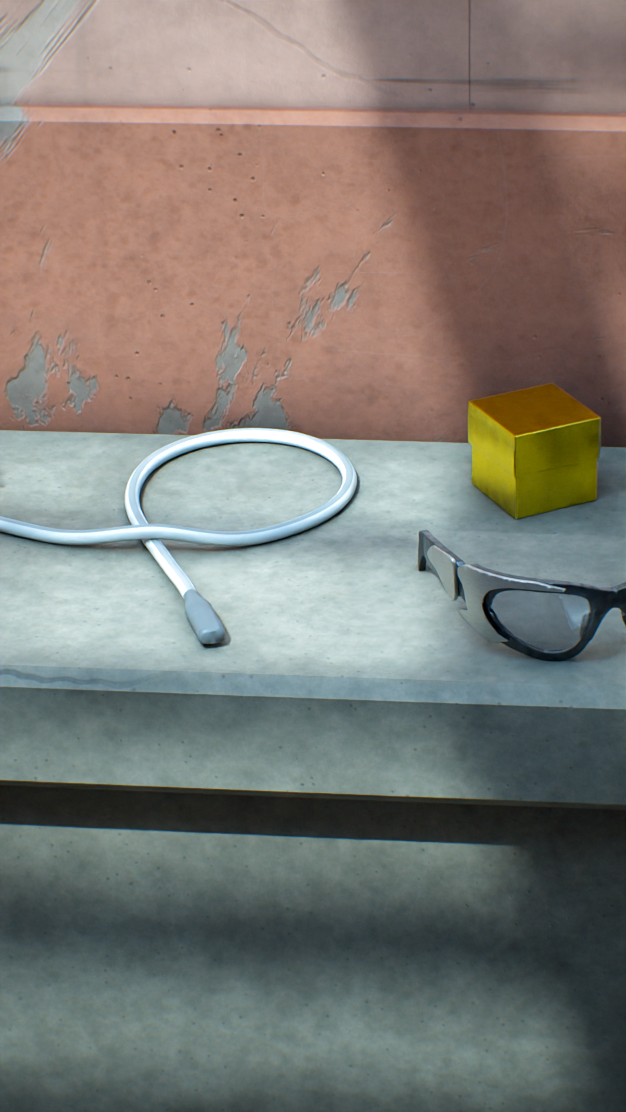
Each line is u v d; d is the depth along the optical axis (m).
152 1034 1.727
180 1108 1.748
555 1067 1.708
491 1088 1.719
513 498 1.734
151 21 1.754
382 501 1.761
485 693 1.580
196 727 1.602
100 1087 1.748
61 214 1.798
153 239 1.799
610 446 1.825
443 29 1.737
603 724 1.576
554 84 1.744
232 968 1.702
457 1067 1.715
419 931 1.678
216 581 1.682
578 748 1.583
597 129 1.741
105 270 1.811
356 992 1.700
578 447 1.735
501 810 1.639
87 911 1.696
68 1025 1.731
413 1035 1.709
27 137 1.780
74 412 1.853
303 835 1.659
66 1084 1.749
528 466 1.726
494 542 1.714
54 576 1.691
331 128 1.758
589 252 1.773
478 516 1.742
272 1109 1.741
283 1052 1.723
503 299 1.792
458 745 1.590
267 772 1.609
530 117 1.747
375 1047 1.715
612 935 1.666
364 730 1.592
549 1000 1.689
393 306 1.801
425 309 1.800
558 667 1.593
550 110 1.751
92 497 1.774
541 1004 1.690
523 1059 1.708
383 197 1.772
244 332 1.818
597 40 1.730
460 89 1.752
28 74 1.776
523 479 1.729
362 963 1.691
